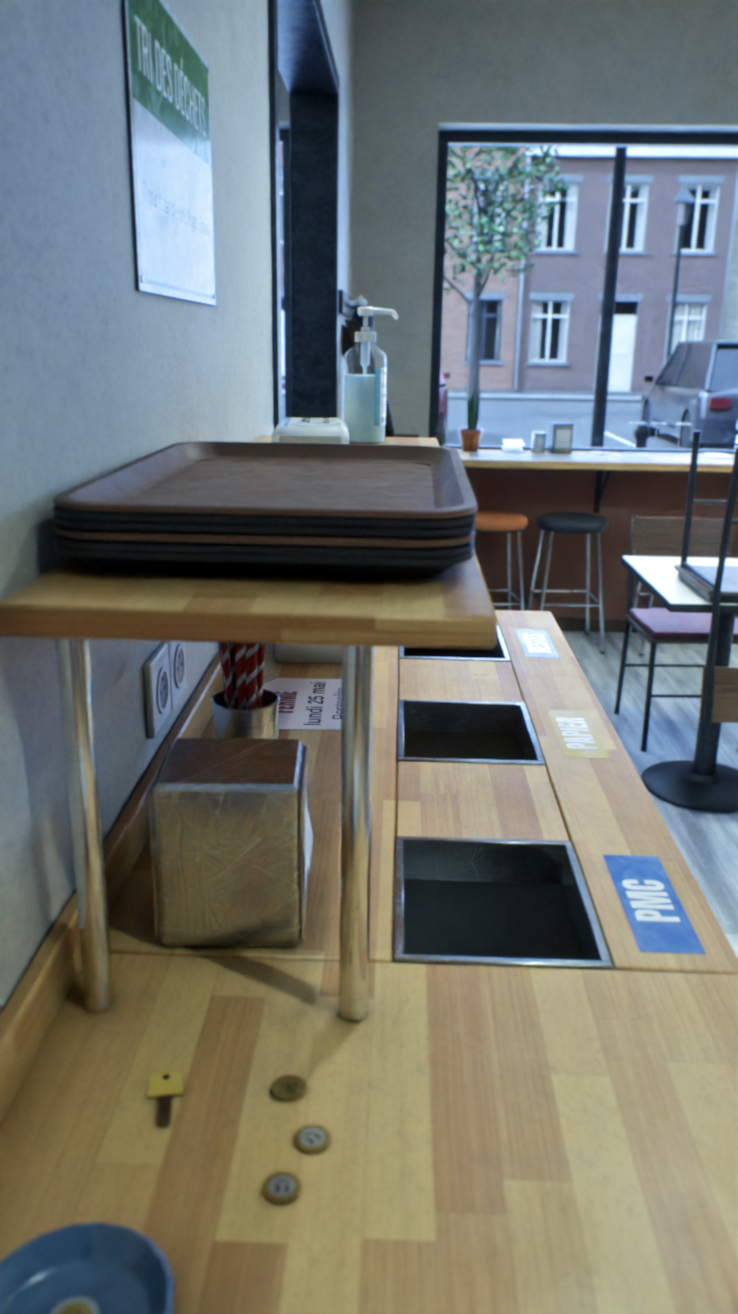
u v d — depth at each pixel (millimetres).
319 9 2743
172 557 712
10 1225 580
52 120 751
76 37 800
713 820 3287
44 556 757
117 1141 642
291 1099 676
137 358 1007
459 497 773
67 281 793
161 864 820
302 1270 554
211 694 1359
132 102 951
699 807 3348
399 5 4582
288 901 832
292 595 685
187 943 842
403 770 1205
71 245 800
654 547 3985
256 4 1715
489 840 1034
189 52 1189
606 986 804
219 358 1454
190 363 1257
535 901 1162
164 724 1165
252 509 699
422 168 4782
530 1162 630
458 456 1018
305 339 3793
